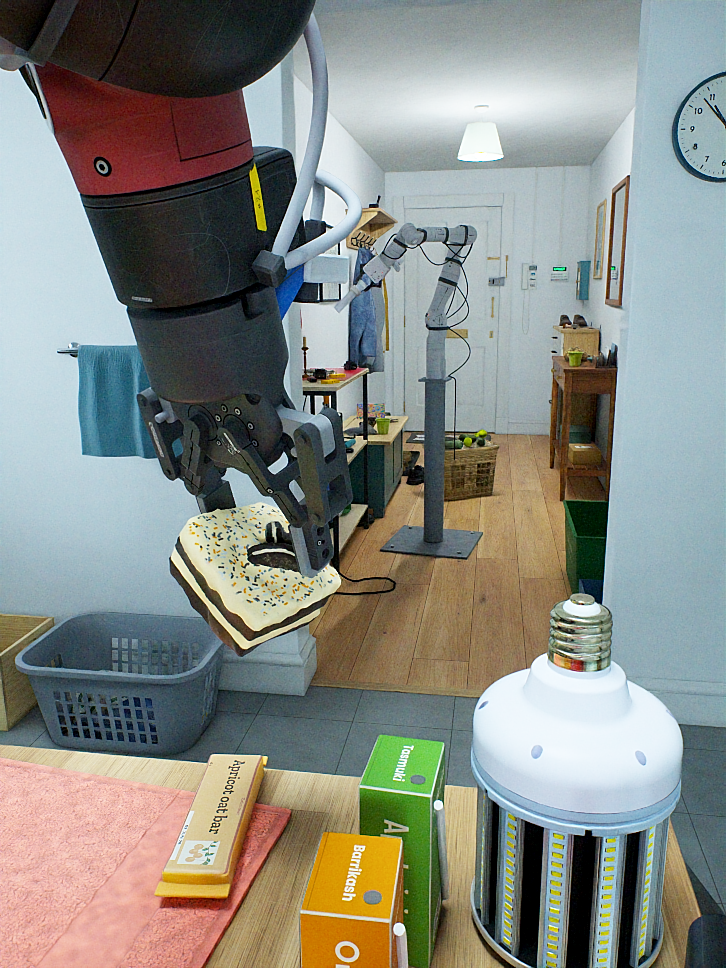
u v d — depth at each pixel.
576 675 0.398
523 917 0.418
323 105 0.358
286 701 2.506
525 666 2.724
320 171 0.435
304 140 4.033
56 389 2.453
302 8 0.230
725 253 2.053
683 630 2.302
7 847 0.508
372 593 3.395
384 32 3.207
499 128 5.096
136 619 2.510
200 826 0.499
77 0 0.192
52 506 2.550
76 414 2.462
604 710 0.391
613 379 4.648
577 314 6.339
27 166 2.305
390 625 3.073
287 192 0.391
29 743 2.284
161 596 2.561
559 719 0.395
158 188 0.336
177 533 2.499
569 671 0.399
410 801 0.397
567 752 0.377
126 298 0.370
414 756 0.426
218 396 0.388
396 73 3.803
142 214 0.339
